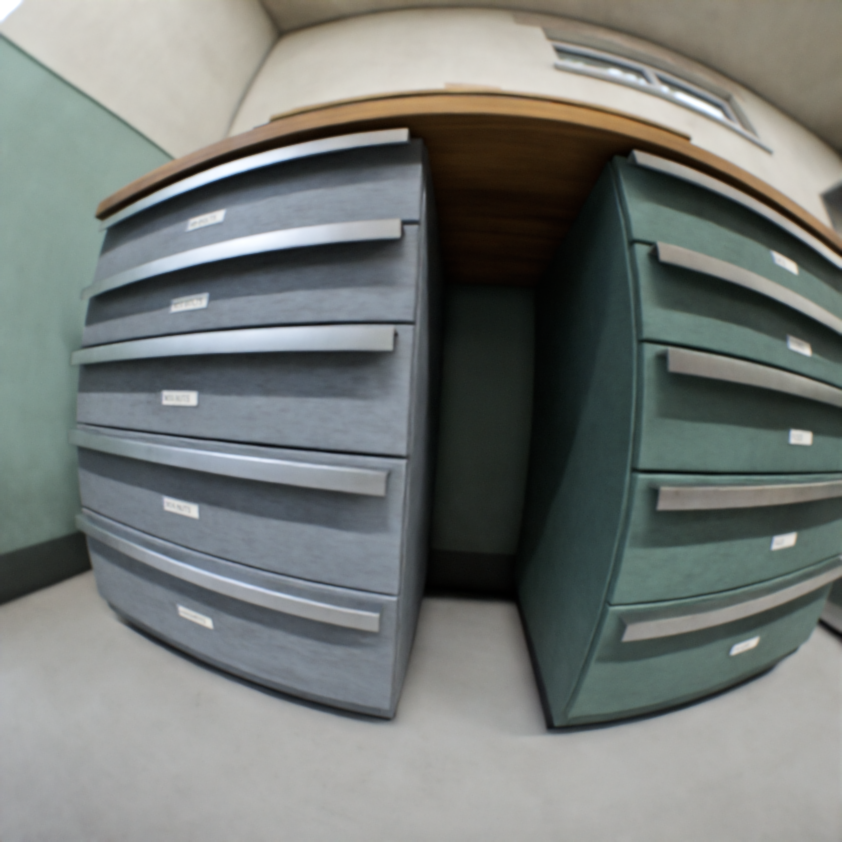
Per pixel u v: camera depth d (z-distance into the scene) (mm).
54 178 375
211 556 391
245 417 367
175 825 123
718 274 243
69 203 463
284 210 352
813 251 205
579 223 442
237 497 373
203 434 380
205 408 378
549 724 371
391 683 350
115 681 340
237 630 386
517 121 276
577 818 176
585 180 357
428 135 322
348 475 320
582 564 401
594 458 410
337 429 348
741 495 247
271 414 361
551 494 597
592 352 430
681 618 262
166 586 407
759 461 262
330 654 362
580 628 360
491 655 592
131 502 412
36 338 489
